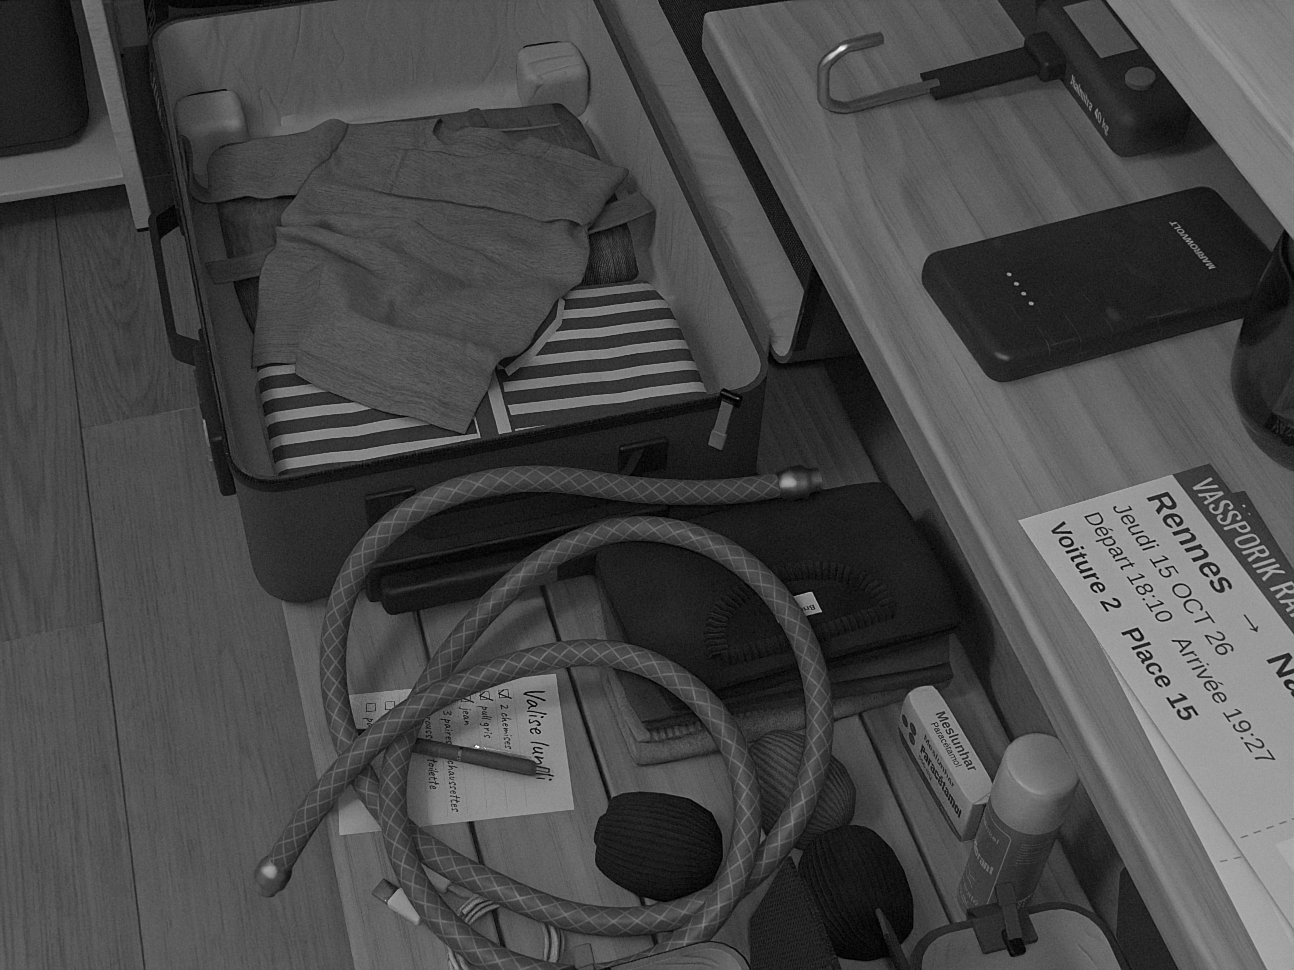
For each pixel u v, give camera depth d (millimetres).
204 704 1777
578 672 1211
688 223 1320
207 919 1626
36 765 1725
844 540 1183
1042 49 816
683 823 1073
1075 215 770
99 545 1904
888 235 758
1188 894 558
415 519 1133
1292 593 636
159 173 2306
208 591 1869
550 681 1205
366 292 1313
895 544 1184
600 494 1154
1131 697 606
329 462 1215
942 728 1134
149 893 1641
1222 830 573
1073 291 715
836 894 1052
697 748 1159
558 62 1530
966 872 1086
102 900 1635
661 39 1434
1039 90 827
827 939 916
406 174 1422
